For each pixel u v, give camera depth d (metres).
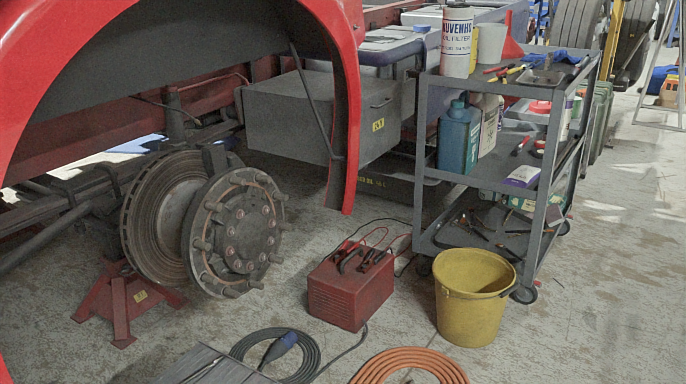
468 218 2.400
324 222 2.673
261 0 1.727
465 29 1.725
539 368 1.732
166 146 1.632
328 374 1.737
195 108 2.234
